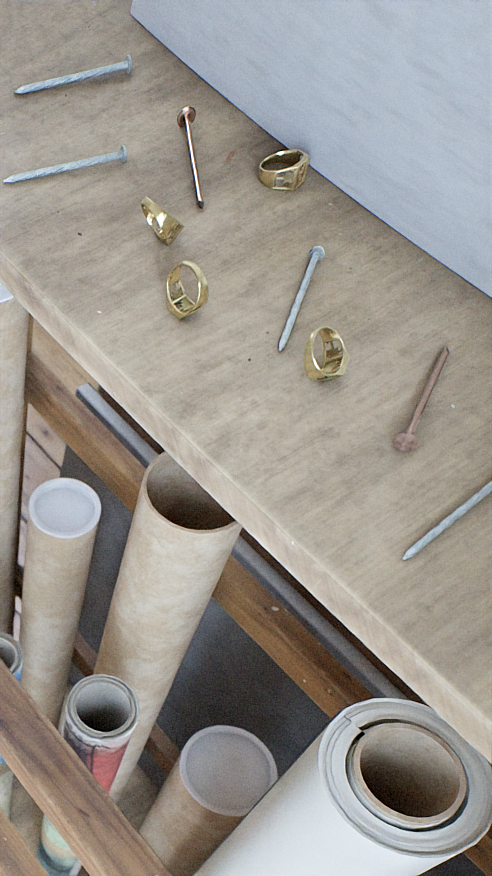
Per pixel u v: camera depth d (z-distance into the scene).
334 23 0.418
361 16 0.409
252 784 0.890
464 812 0.451
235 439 0.371
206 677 1.201
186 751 0.896
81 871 1.444
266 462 0.365
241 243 0.426
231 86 0.468
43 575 0.943
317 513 0.353
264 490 0.359
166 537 0.673
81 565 0.932
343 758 0.463
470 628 0.330
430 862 0.447
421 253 0.422
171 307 0.403
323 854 0.486
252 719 1.158
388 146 0.417
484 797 0.456
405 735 0.474
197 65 0.480
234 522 0.662
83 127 0.464
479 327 0.401
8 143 0.458
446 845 0.444
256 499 0.357
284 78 0.444
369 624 0.337
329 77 0.427
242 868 0.597
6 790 1.312
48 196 0.440
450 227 0.409
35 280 0.413
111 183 0.445
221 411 0.378
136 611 0.779
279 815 0.520
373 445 0.370
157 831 1.023
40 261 0.419
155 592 0.739
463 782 0.453
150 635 0.800
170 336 0.398
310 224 0.432
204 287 0.387
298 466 0.364
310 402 0.381
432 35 0.391
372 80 0.413
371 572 0.341
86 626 1.432
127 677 0.884
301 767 0.490
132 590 0.762
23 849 1.099
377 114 0.416
